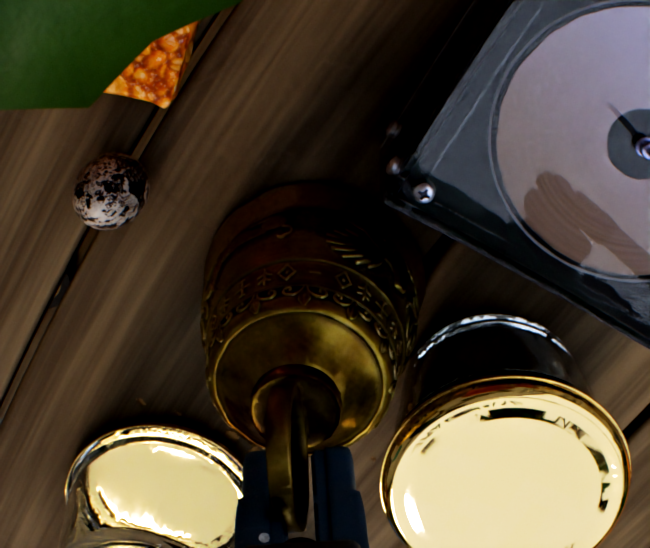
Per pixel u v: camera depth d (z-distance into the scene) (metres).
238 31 0.275
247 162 0.307
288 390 0.244
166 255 0.330
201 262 0.332
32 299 0.341
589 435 0.298
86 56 0.095
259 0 0.267
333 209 0.306
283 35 0.276
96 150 0.302
